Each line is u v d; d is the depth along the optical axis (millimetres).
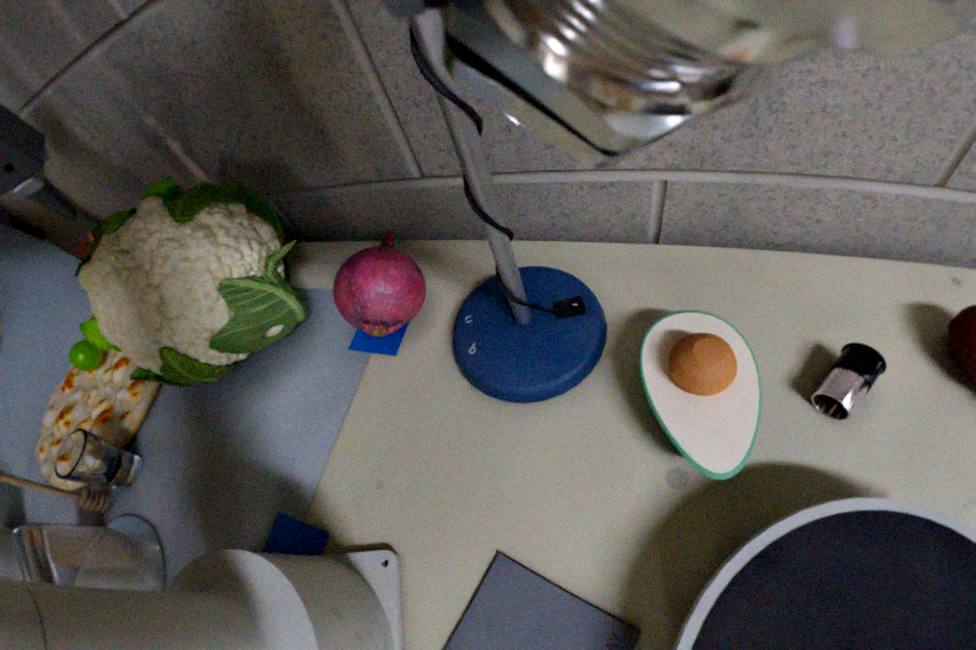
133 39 245
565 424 251
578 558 207
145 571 253
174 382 329
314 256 413
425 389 290
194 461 302
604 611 189
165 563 256
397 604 208
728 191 267
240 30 234
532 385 253
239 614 144
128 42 248
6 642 61
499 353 270
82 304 478
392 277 273
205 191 278
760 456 210
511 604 199
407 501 247
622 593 192
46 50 256
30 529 223
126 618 99
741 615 142
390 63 243
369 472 264
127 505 294
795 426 213
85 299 482
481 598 204
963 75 145
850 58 166
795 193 250
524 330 273
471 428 265
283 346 349
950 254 242
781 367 234
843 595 133
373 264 271
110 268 241
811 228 271
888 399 204
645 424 238
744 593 146
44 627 73
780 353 239
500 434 258
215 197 274
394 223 395
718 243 313
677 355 209
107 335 263
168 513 280
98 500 290
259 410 315
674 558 194
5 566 254
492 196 182
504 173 311
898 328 224
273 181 375
